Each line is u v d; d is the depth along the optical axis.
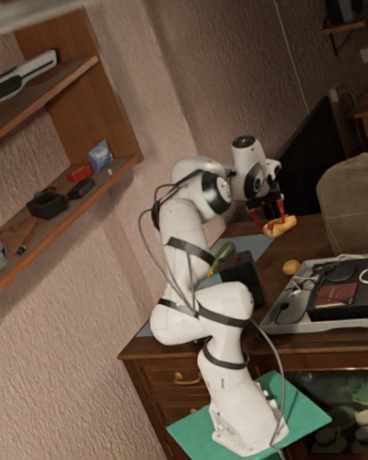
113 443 3.506
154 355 3.228
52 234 2.870
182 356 3.176
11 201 3.093
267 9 4.273
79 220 3.344
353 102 4.932
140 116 3.397
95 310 3.417
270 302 3.244
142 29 3.397
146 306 3.642
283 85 4.391
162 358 3.236
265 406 2.710
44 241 2.844
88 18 2.968
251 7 4.172
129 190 3.420
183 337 2.623
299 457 3.262
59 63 3.074
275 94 4.338
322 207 3.211
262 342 3.065
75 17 2.962
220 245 3.705
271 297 3.268
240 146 3.085
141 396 3.395
